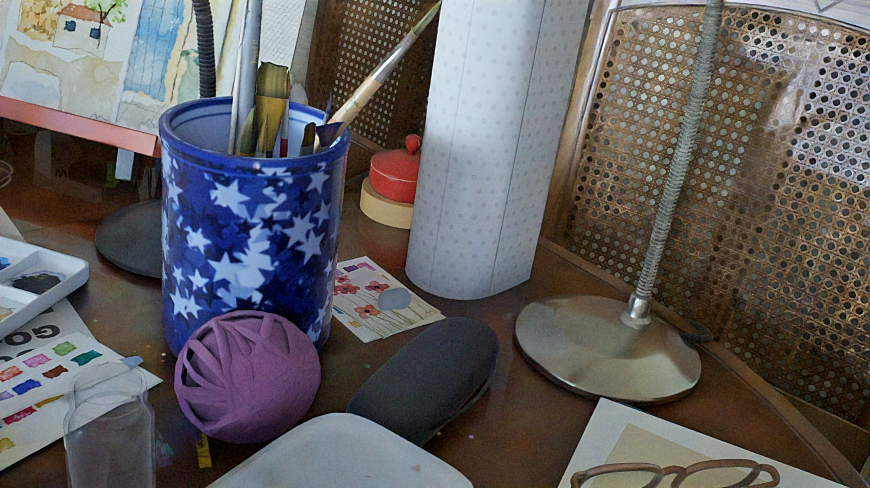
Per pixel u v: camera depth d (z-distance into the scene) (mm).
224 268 564
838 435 891
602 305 721
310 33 1817
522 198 733
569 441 596
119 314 659
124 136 823
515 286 788
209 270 567
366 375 632
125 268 713
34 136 946
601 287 810
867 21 858
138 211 763
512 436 592
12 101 850
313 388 534
